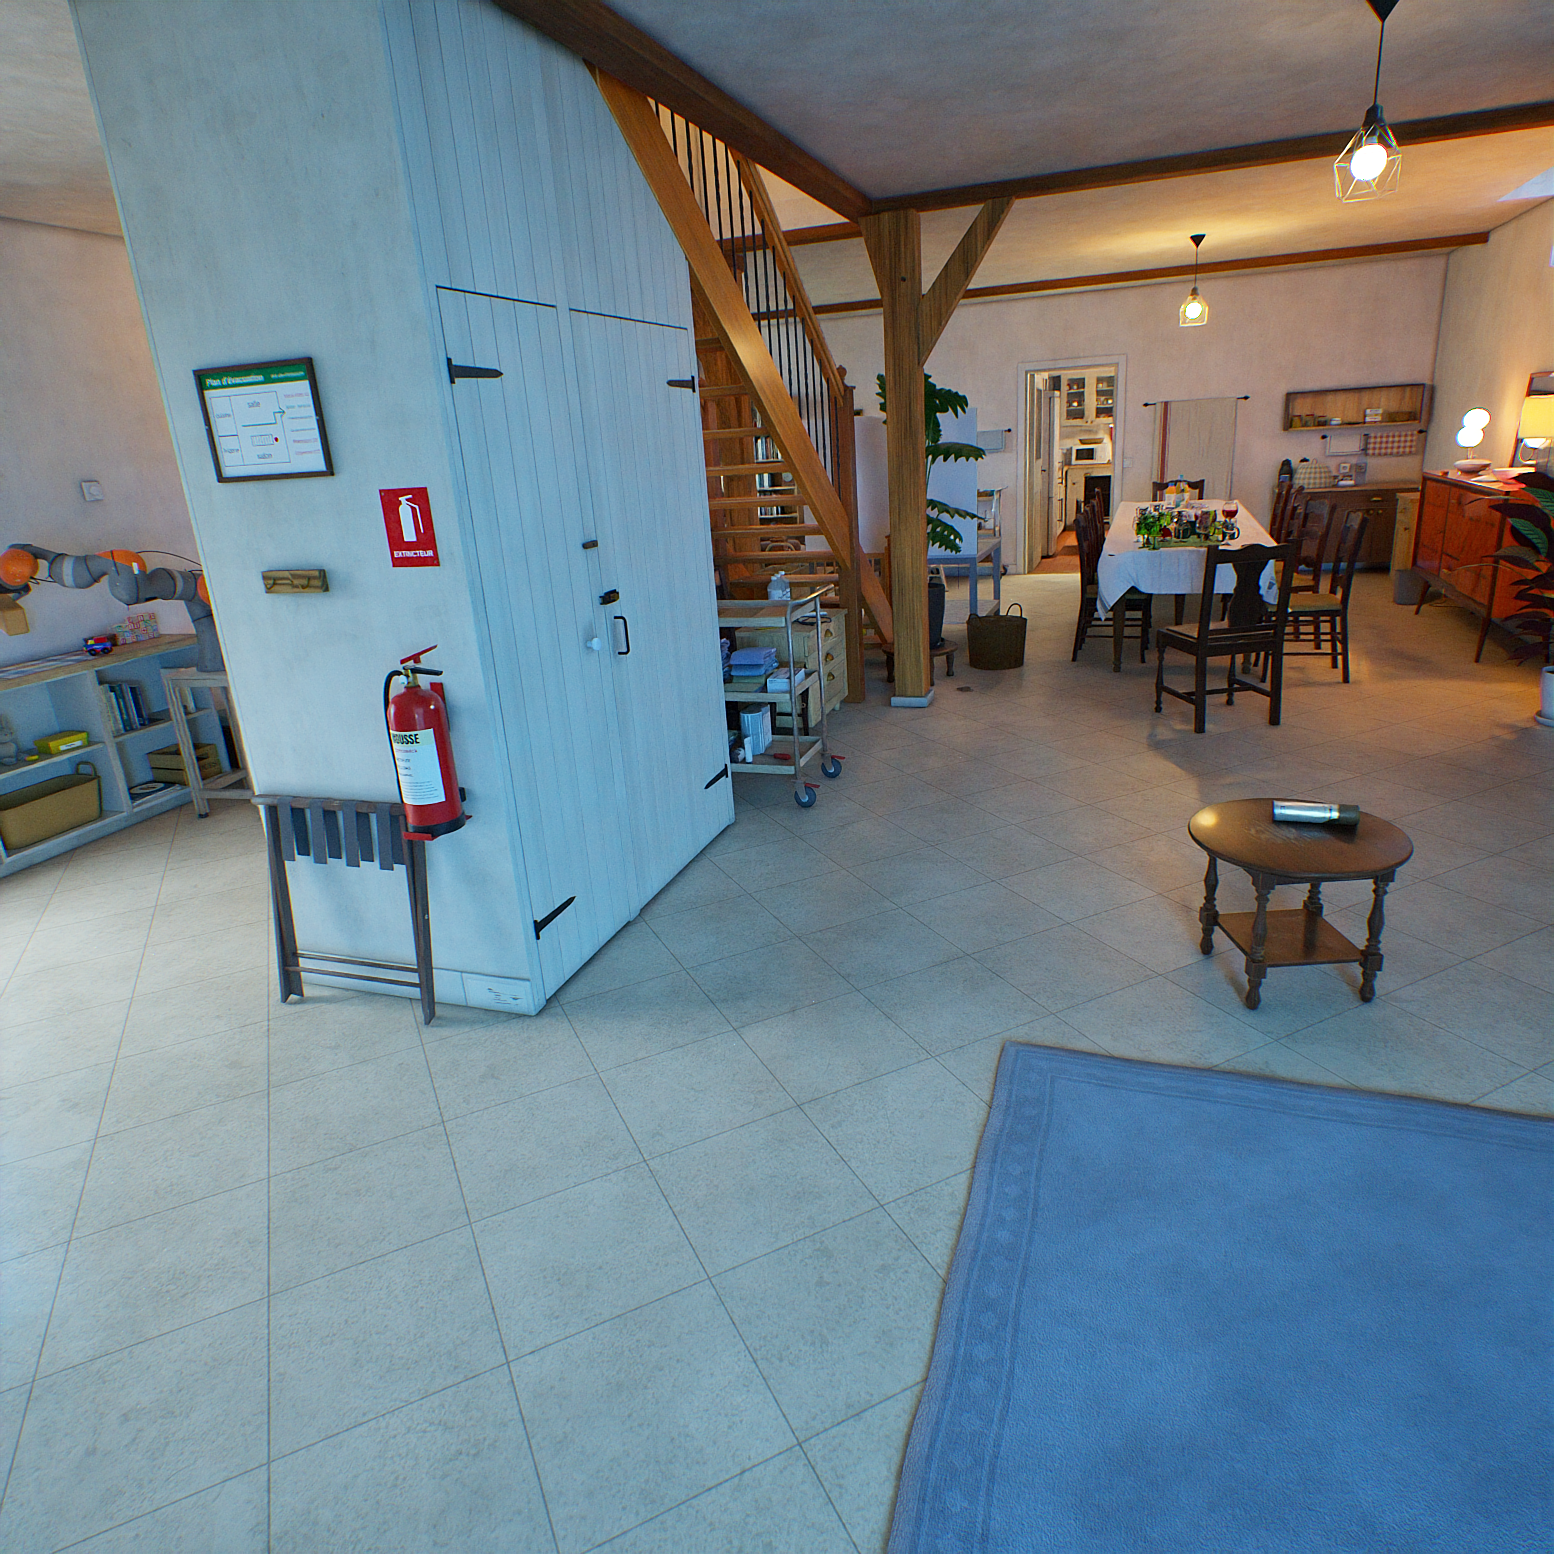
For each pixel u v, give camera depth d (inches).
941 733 217.32
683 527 151.12
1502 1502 60.01
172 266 103.70
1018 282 351.39
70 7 98.37
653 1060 108.95
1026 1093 98.94
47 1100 109.08
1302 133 180.06
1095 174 195.09
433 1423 69.64
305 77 92.75
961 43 126.47
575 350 121.06
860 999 117.95
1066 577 415.71
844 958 127.36
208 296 103.41
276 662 115.61
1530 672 233.50
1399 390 367.41
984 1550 59.14
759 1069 106.18
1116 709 226.28
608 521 130.18
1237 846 108.91
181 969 136.00
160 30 96.00
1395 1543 58.25
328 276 98.27
